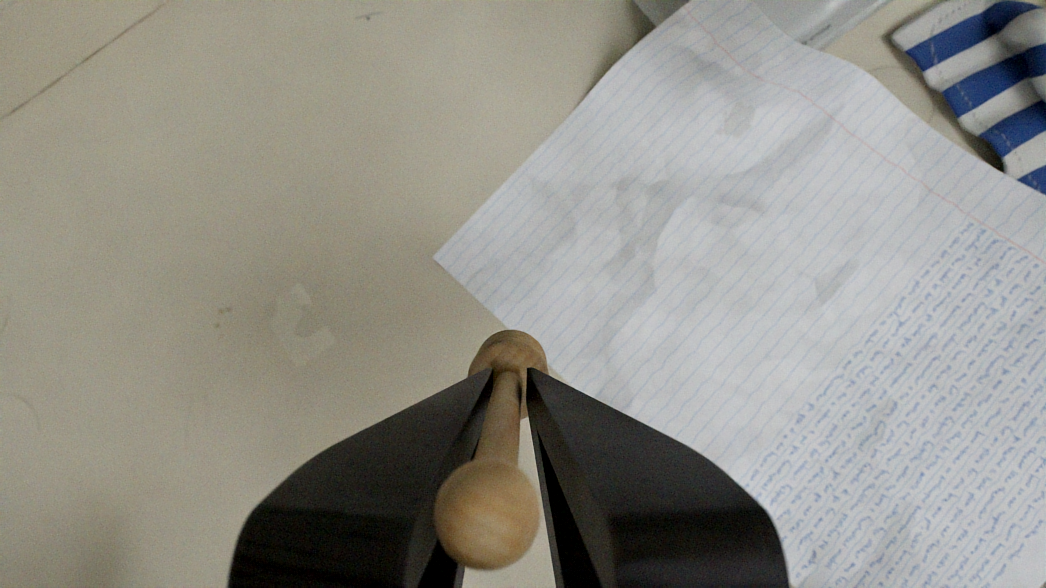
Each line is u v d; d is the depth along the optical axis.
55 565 0.377
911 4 0.410
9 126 0.450
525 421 0.372
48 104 0.451
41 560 0.379
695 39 0.355
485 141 0.415
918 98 0.395
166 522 0.377
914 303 0.367
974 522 0.338
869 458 0.350
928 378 0.357
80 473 0.389
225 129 0.434
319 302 0.400
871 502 0.345
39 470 0.391
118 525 0.379
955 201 0.375
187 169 0.430
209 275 0.411
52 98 0.452
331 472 0.082
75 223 0.428
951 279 0.368
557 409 0.111
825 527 0.344
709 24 0.343
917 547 0.337
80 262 0.421
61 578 0.375
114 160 0.436
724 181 0.393
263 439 0.383
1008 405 0.350
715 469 0.083
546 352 0.378
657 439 0.095
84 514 0.383
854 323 0.367
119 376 0.401
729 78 0.368
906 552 0.337
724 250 0.384
